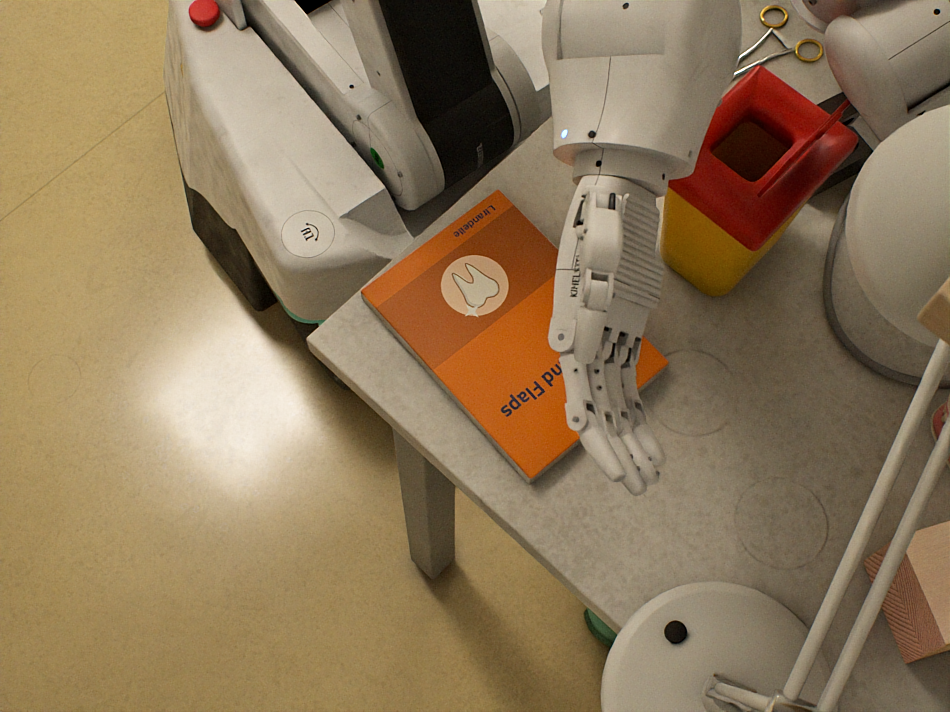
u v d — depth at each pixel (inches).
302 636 62.99
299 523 65.48
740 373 37.64
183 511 65.60
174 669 62.13
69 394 68.24
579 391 24.47
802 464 36.45
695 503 35.88
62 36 78.51
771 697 23.23
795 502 35.96
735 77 42.17
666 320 38.34
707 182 33.73
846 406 37.26
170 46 65.71
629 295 25.65
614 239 22.97
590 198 23.78
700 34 24.59
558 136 25.97
